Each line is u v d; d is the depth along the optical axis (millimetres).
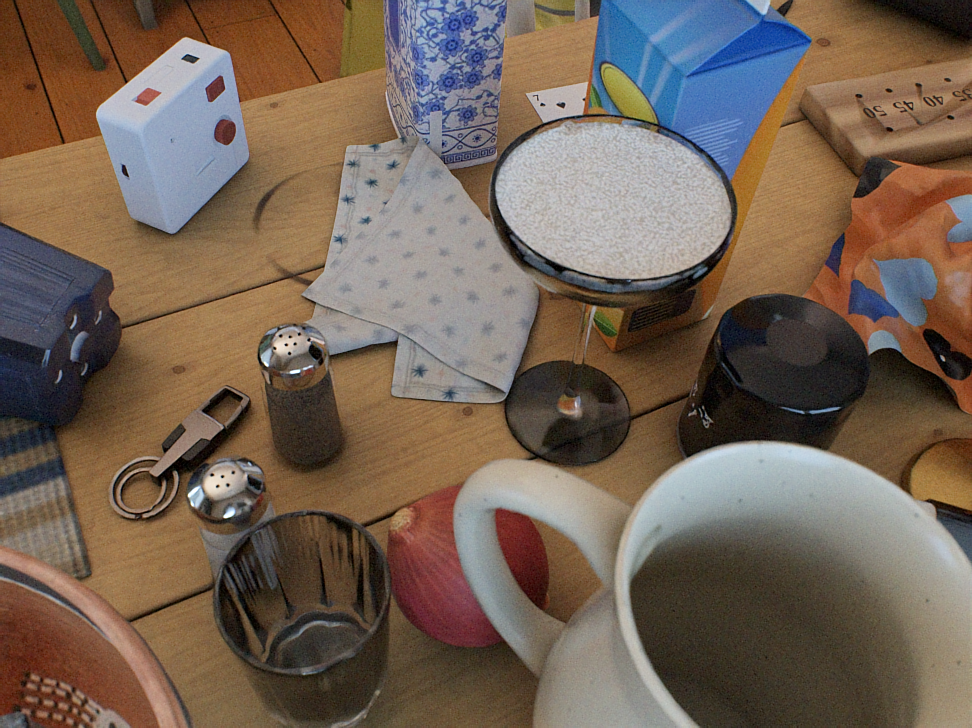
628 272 373
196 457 483
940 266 525
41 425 498
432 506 402
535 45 743
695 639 414
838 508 295
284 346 431
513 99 698
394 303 557
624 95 445
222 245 589
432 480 492
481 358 538
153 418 507
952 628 268
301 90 691
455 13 553
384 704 419
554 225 388
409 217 610
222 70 572
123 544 461
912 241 543
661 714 241
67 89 1881
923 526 274
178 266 576
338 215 609
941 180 597
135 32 2014
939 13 757
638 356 551
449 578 386
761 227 626
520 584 396
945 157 675
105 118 529
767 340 446
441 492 415
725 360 443
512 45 741
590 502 287
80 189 614
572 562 467
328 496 483
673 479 277
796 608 364
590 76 470
